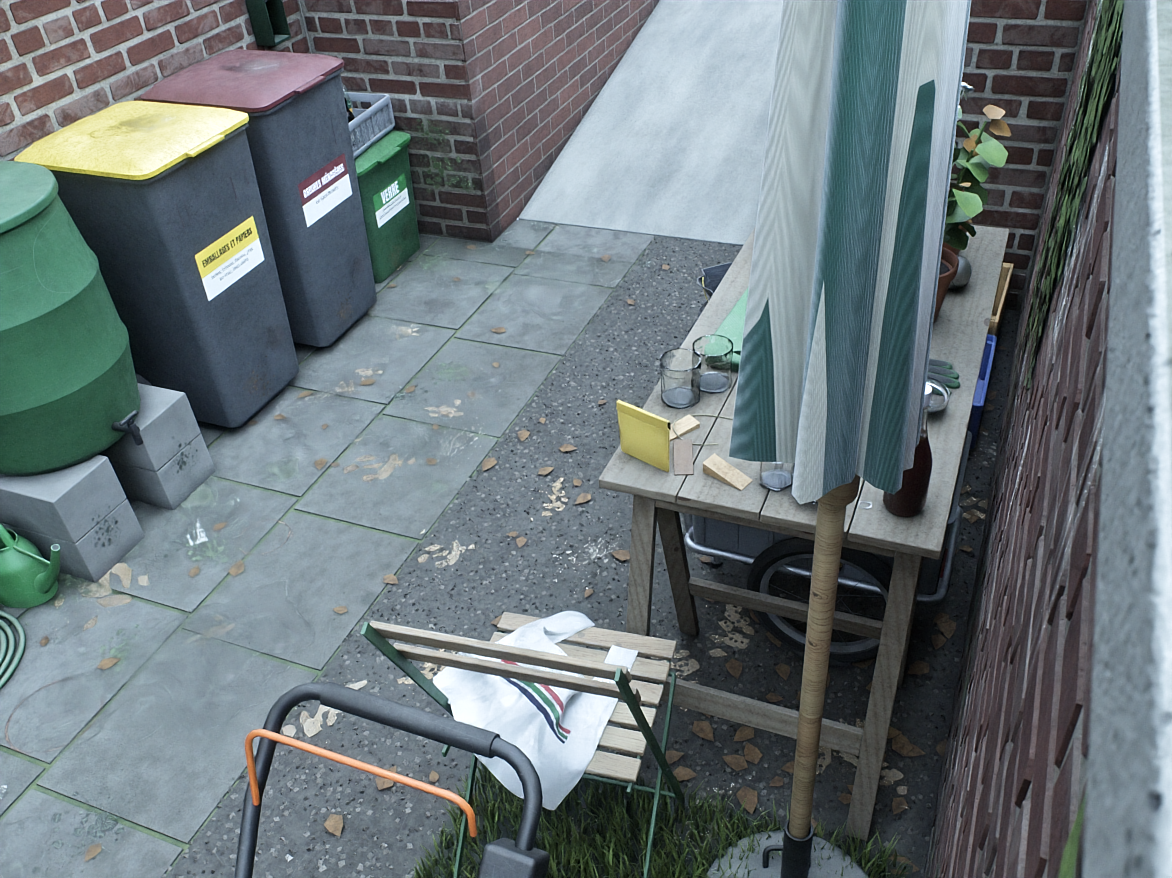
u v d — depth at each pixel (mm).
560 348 3610
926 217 946
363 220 3692
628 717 1778
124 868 2133
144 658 2591
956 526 2456
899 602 1827
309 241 3423
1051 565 814
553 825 2135
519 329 3731
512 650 1437
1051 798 567
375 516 2964
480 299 3925
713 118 4740
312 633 2620
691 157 4567
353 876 2087
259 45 3788
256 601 2724
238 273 3131
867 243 970
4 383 2504
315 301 3536
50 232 2480
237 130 2974
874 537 1675
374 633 1496
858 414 1093
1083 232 1235
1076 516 701
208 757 2339
